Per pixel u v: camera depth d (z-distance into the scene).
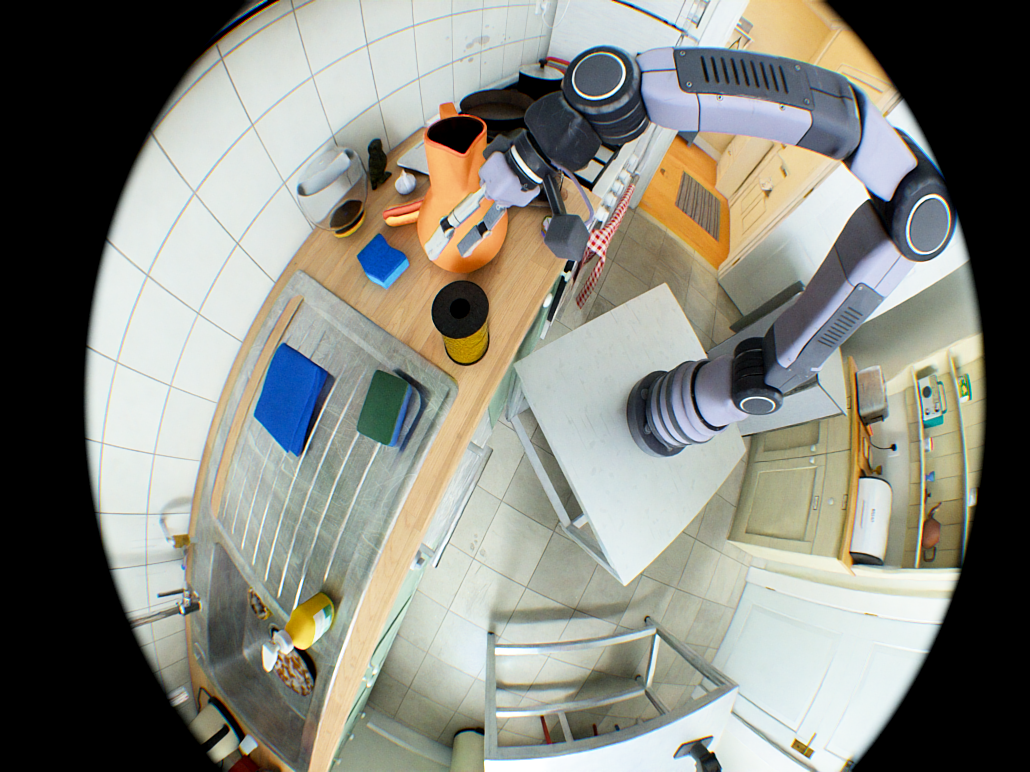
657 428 0.574
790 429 1.193
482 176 0.182
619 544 0.599
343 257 0.434
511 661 1.068
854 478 0.616
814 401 0.762
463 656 1.038
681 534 1.338
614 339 0.705
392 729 0.773
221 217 0.188
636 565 0.593
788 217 0.992
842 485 0.684
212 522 0.261
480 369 0.432
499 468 1.273
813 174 0.729
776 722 0.454
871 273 0.089
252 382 0.350
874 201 0.060
